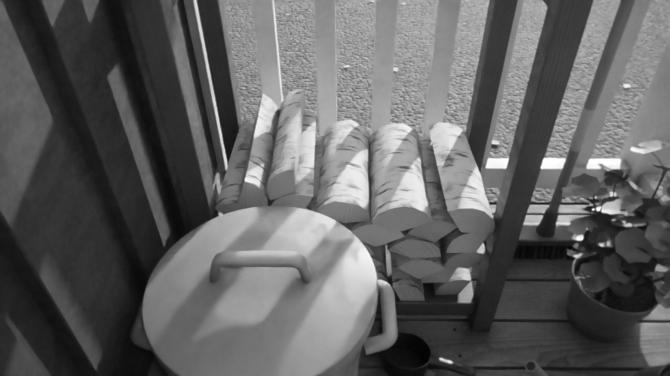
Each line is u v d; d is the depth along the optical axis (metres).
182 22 1.044
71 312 0.628
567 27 0.711
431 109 1.256
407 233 1.020
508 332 1.183
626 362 1.121
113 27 0.778
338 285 0.744
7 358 0.510
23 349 0.535
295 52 2.361
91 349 0.677
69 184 0.622
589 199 1.051
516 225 0.960
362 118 1.913
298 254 0.729
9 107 0.512
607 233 0.992
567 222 1.465
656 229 0.893
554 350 1.145
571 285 1.142
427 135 1.306
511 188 0.902
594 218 1.060
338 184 1.020
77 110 0.654
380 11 1.100
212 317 0.698
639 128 1.313
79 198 0.646
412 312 1.156
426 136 1.221
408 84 2.115
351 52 2.356
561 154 1.726
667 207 0.946
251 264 0.716
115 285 0.747
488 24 1.044
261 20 1.117
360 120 1.902
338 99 2.024
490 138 1.309
